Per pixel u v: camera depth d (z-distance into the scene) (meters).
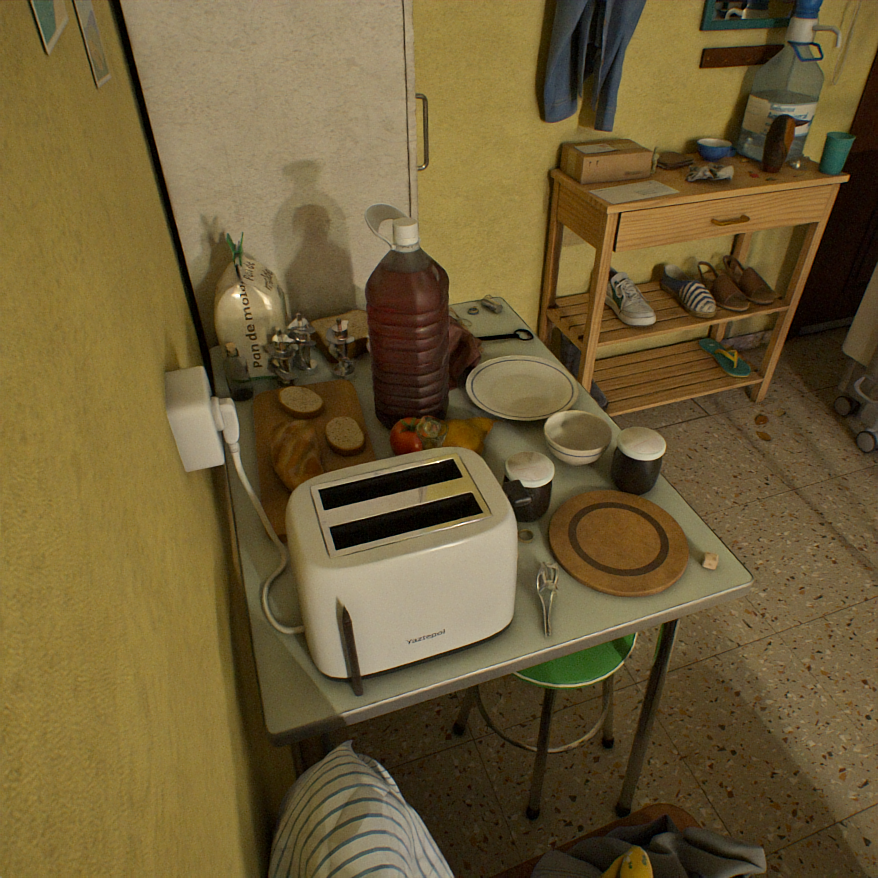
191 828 0.358
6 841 0.164
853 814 1.283
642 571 0.817
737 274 2.292
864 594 1.697
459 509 0.695
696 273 2.324
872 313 1.973
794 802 1.303
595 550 0.844
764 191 1.785
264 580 0.825
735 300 2.118
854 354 2.065
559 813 1.297
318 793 0.509
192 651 0.486
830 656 1.559
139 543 0.394
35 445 0.252
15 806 0.173
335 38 1.053
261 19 1.004
